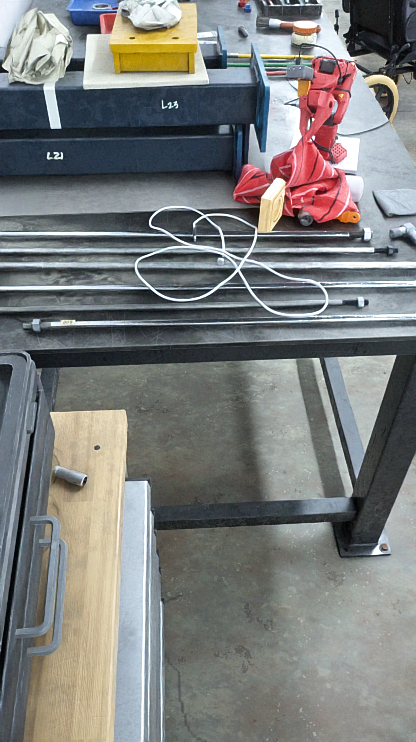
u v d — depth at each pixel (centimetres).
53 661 63.6
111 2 242.2
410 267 120.3
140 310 112.3
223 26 223.8
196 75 128.0
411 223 133.7
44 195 140.6
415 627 161.9
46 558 71.6
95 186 143.5
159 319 109.0
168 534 180.5
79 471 80.1
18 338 107.8
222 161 141.5
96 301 115.0
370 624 162.4
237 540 179.2
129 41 124.9
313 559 175.2
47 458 76.8
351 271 121.7
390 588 169.3
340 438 189.6
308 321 109.4
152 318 111.7
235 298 115.7
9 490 60.6
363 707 148.5
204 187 143.3
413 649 158.0
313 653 157.2
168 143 137.6
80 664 63.4
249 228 132.1
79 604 67.8
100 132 137.6
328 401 216.8
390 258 124.7
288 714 147.4
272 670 154.3
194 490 191.0
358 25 357.2
